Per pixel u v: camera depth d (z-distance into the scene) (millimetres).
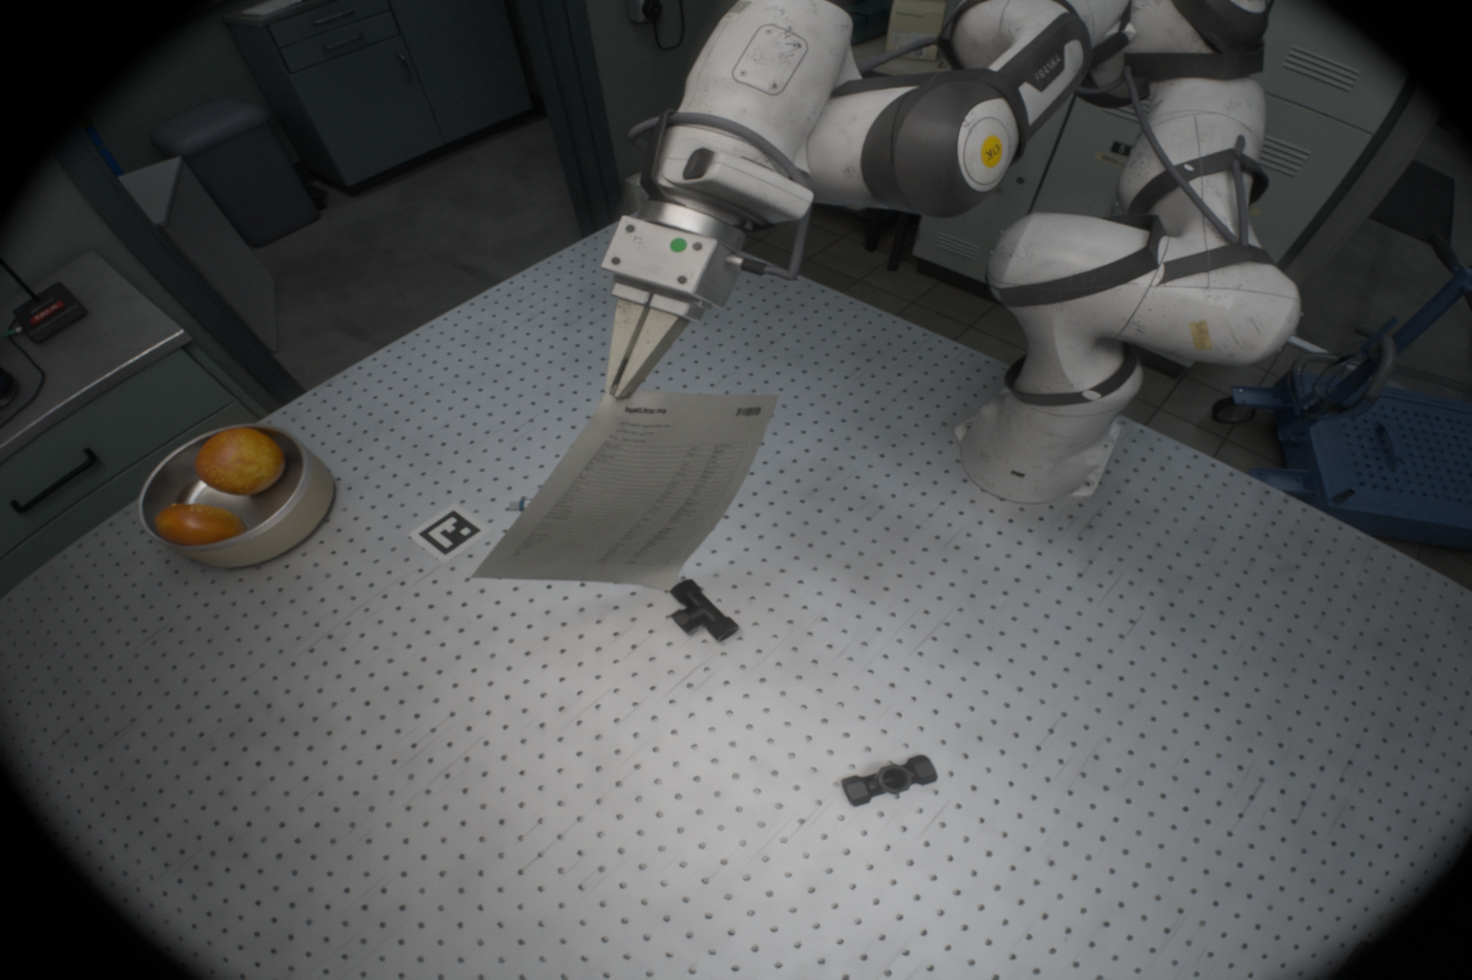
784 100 406
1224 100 544
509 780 641
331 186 2623
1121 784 637
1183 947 546
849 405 919
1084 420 684
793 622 738
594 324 1012
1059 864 595
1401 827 595
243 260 2018
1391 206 2623
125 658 702
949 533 803
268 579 767
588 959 549
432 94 2450
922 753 658
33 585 751
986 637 728
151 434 988
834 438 886
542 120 2909
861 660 714
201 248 1725
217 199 2141
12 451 819
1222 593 756
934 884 588
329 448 876
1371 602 746
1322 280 2288
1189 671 703
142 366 907
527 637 727
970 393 932
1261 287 509
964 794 635
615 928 565
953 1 1593
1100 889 581
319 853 594
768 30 388
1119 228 541
